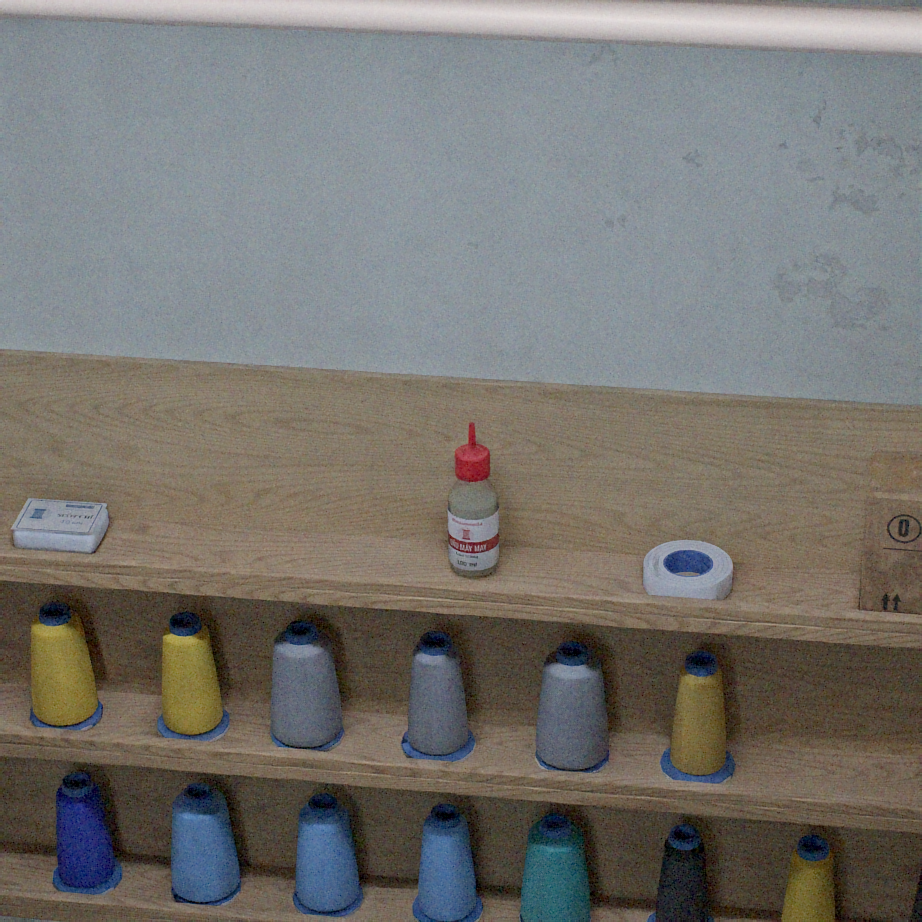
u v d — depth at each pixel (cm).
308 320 203.5
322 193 197.5
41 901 227.0
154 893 228.9
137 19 145.3
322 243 199.7
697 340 199.0
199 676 215.3
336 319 203.0
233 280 202.7
